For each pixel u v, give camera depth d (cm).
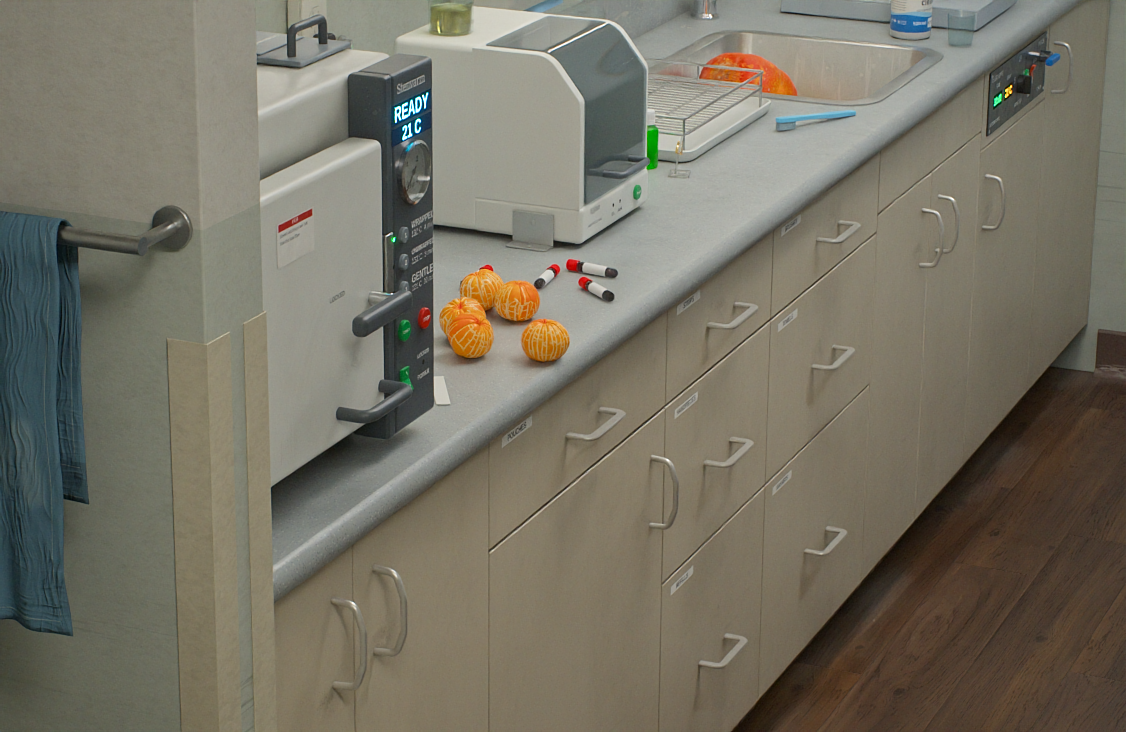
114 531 255.5
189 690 257.1
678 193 413.1
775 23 522.9
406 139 303.2
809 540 450.6
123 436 252.1
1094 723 456.8
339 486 302.8
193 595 253.9
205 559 252.2
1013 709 461.3
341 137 299.5
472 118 386.1
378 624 309.5
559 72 379.0
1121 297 611.3
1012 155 535.9
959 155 501.5
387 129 298.9
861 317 460.2
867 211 455.3
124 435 252.0
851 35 514.0
